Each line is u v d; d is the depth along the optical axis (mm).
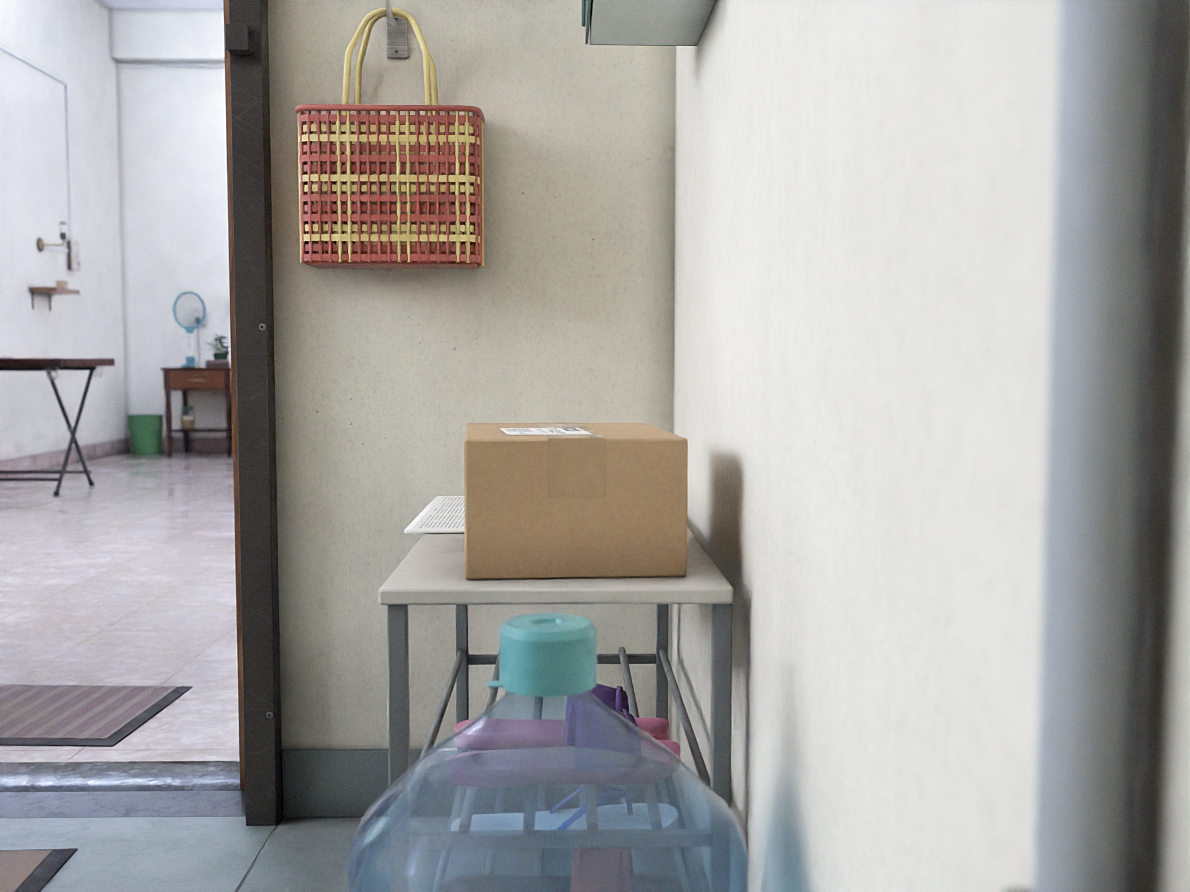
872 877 616
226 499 5768
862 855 636
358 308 1721
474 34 1697
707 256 1328
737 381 1097
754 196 998
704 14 1300
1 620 3093
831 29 710
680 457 1047
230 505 5532
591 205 1719
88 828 1724
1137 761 331
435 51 1697
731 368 1136
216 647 2808
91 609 3231
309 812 1765
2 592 3464
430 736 1264
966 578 471
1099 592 311
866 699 628
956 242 483
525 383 1736
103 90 8259
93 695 2380
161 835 1699
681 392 1624
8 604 3295
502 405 1737
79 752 2057
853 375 656
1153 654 322
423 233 1713
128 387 8674
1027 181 409
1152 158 306
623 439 1042
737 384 1097
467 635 1645
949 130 492
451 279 1722
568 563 1045
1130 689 315
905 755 556
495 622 1761
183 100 8532
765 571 944
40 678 2533
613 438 1043
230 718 2253
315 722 1765
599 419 1742
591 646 807
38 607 3256
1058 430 315
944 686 499
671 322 1735
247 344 1682
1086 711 314
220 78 8528
